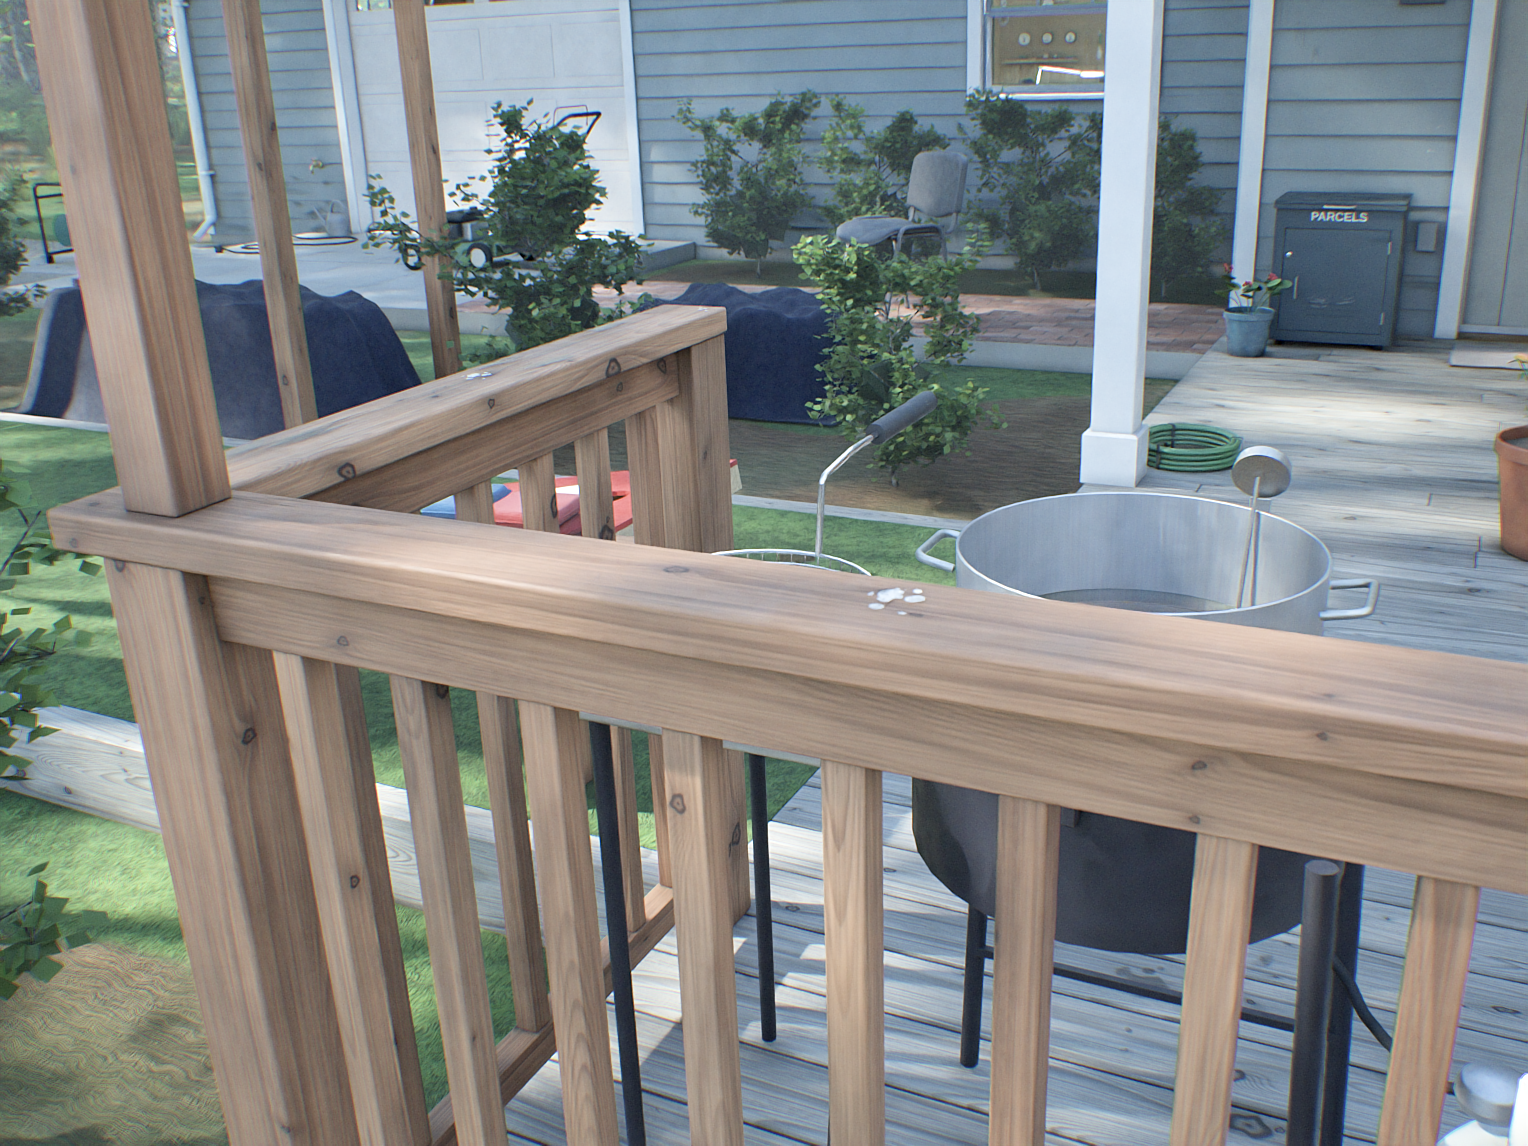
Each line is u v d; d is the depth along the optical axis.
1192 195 7.725
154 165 1.033
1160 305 7.281
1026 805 0.854
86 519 1.112
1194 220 8.855
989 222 8.332
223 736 1.151
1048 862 0.869
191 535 1.062
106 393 1.082
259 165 5.011
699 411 1.903
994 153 8.032
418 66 5.654
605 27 10.382
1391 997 1.986
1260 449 1.361
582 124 10.736
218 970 1.245
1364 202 5.863
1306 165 6.320
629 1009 1.548
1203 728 0.751
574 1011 1.096
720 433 1.966
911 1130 1.778
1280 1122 1.764
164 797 1.195
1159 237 7.927
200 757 1.154
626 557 0.972
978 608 0.862
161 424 1.069
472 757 2.786
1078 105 8.933
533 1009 1.769
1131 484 4.319
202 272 9.874
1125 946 1.208
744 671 0.910
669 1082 1.878
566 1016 1.102
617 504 3.396
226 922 1.215
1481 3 5.792
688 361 1.877
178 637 1.116
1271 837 0.786
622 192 10.776
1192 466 4.431
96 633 3.477
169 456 1.080
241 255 10.721
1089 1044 1.919
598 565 0.959
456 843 1.115
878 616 0.855
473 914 1.148
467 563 0.972
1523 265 6.152
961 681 0.807
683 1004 1.040
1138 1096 1.820
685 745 0.958
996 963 0.903
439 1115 1.646
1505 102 5.978
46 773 3.043
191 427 1.095
